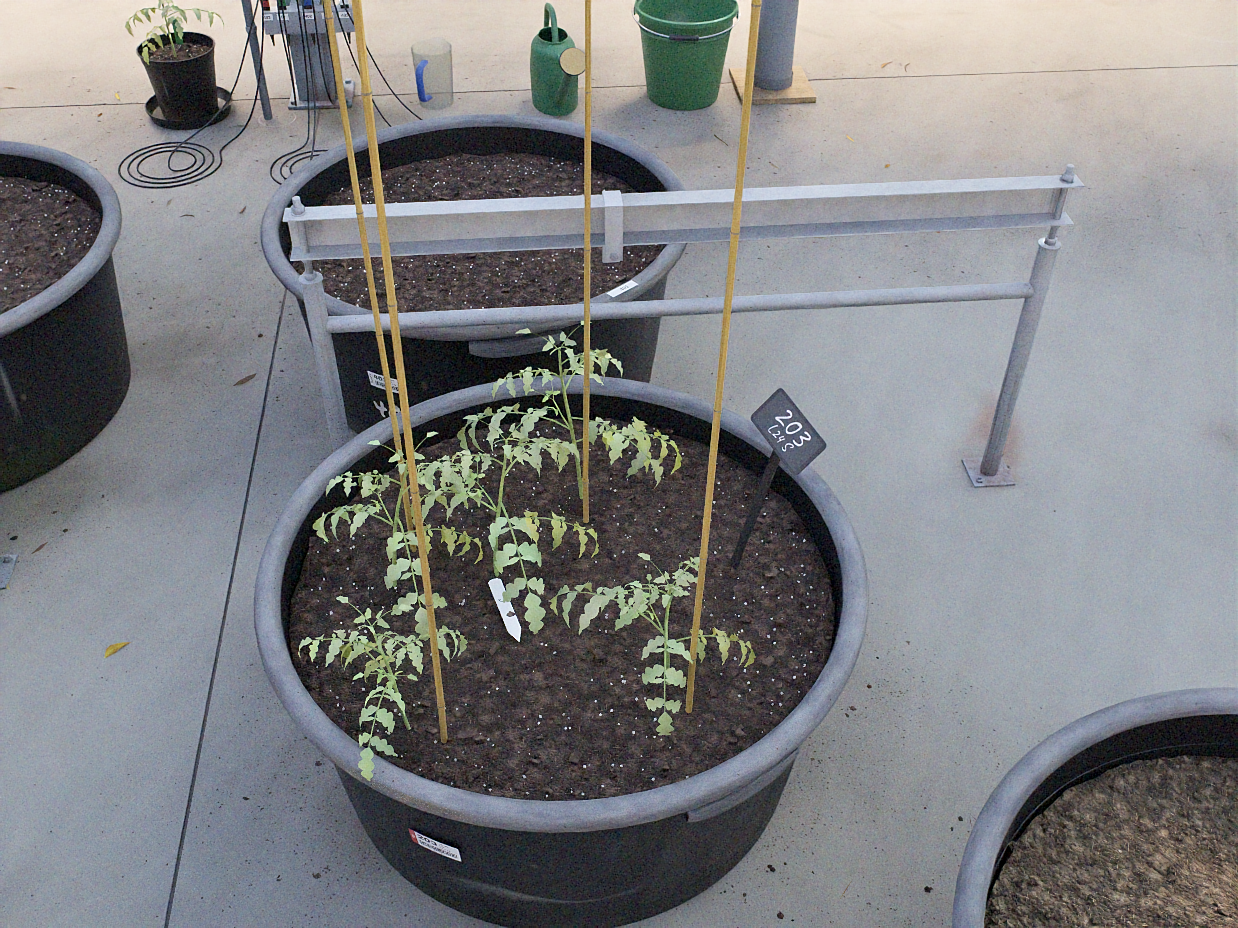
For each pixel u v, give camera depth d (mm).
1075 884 1397
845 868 1734
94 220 2432
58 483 2324
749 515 1633
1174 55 3870
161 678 1977
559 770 1481
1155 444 2438
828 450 2416
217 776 1839
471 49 3857
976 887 1299
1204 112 3565
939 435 2454
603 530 1778
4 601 2099
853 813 1801
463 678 1580
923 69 3774
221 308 2767
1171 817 1471
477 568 1726
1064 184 1954
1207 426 2482
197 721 1914
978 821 1367
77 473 2346
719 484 1861
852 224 1987
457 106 3552
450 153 2687
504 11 4093
